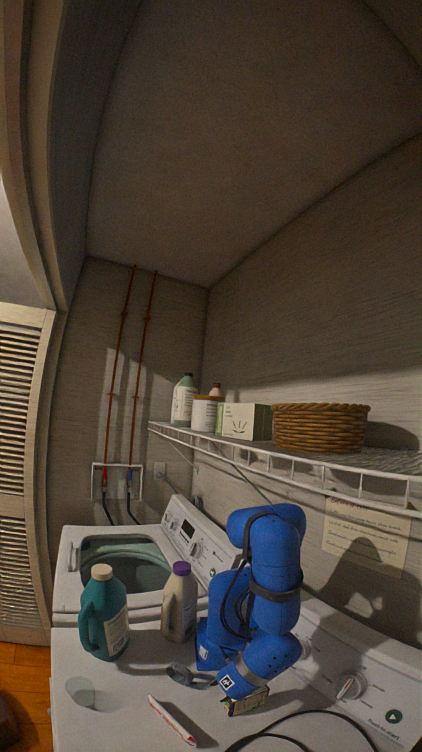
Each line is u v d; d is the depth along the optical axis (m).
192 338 1.598
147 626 0.478
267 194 0.857
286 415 0.512
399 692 0.151
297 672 0.319
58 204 0.523
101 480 1.206
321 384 0.751
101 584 0.390
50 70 0.147
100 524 1.162
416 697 0.122
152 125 0.561
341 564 0.545
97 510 1.169
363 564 0.489
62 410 1.157
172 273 1.518
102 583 0.393
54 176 0.411
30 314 1.007
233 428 0.731
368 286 0.634
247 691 0.207
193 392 1.128
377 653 0.246
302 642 0.368
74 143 0.421
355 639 0.301
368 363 0.614
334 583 0.541
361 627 0.333
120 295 1.386
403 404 0.511
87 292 1.285
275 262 1.057
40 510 0.976
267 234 1.103
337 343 0.716
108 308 1.342
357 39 0.215
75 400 1.200
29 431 0.952
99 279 1.327
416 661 0.187
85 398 1.229
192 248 1.255
